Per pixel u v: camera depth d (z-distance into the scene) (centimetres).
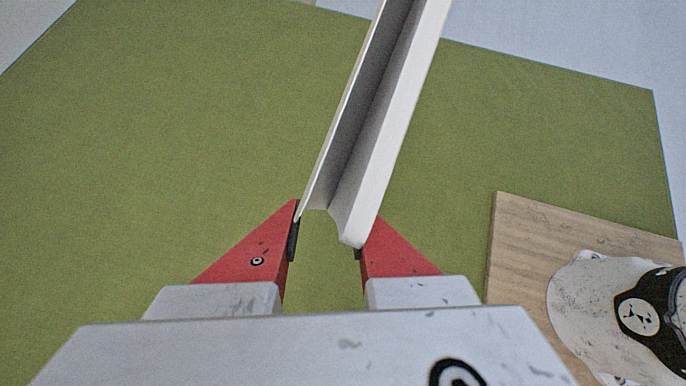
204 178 42.4
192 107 47.0
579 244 40.2
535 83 53.2
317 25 55.9
